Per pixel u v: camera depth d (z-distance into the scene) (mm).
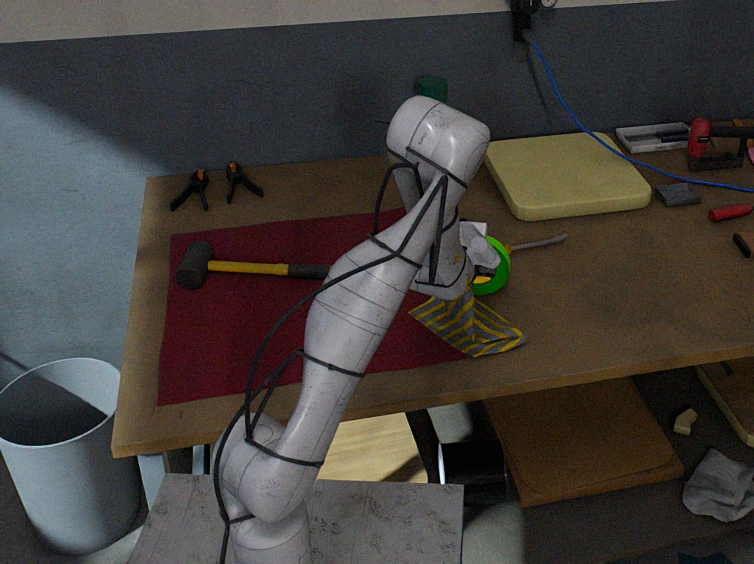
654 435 2284
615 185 2124
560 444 2251
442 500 1337
